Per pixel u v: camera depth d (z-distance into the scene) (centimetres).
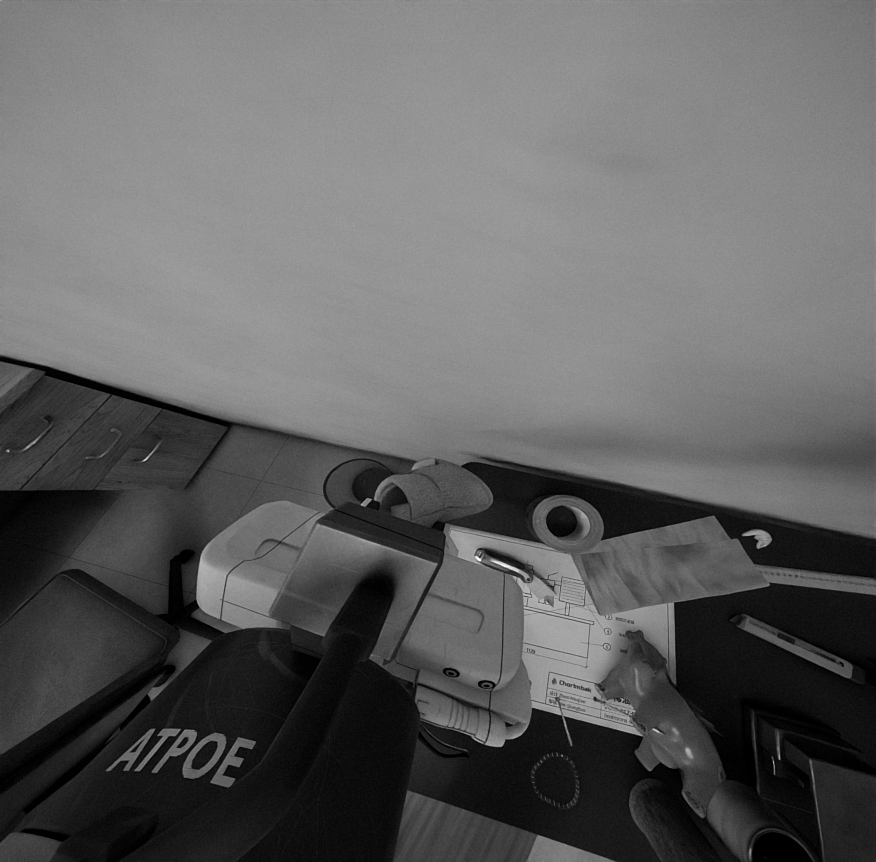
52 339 39.3
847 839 31.8
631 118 5.8
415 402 30.1
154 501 125.0
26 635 68.7
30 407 73.3
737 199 6.7
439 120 6.5
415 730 10.1
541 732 40.7
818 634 45.0
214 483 128.1
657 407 18.6
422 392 26.3
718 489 39.7
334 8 5.2
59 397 77.7
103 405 87.5
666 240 8.0
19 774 40.9
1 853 6.0
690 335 11.5
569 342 13.7
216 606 14.6
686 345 12.1
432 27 5.2
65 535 119.6
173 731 7.6
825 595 47.2
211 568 13.7
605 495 54.5
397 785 8.4
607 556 49.8
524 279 10.5
